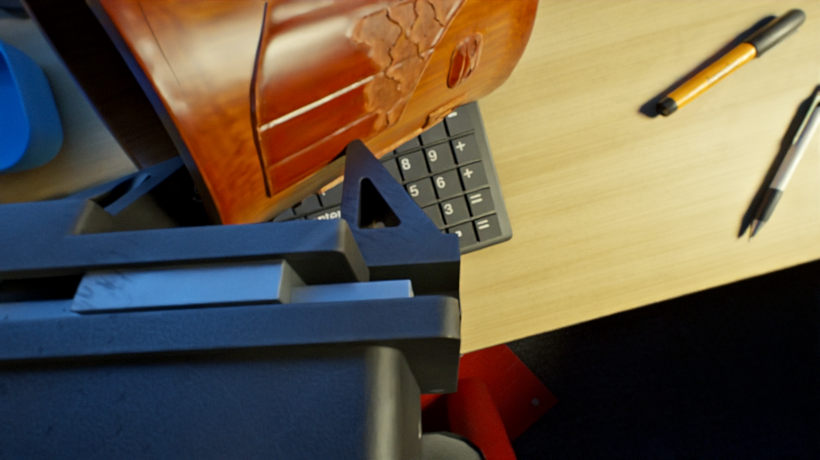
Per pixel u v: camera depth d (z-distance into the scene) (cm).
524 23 16.1
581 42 31.0
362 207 11.3
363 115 11.8
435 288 11.2
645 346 112.3
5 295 8.5
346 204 10.8
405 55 11.9
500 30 15.2
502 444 83.6
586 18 30.8
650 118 31.8
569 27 30.9
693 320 111.6
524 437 115.0
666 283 33.5
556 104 31.6
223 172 9.1
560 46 31.0
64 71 30.6
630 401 114.3
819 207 33.0
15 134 30.6
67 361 6.9
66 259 7.5
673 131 32.0
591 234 32.9
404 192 10.9
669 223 32.9
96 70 14.5
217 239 7.5
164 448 6.1
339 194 30.0
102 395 6.5
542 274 33.2
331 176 13.3
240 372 6.6
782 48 31.3
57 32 13.3
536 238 32.9
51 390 6.6
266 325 6.6
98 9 7.0
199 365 6.7
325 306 6.6
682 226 33.0
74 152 31.3
